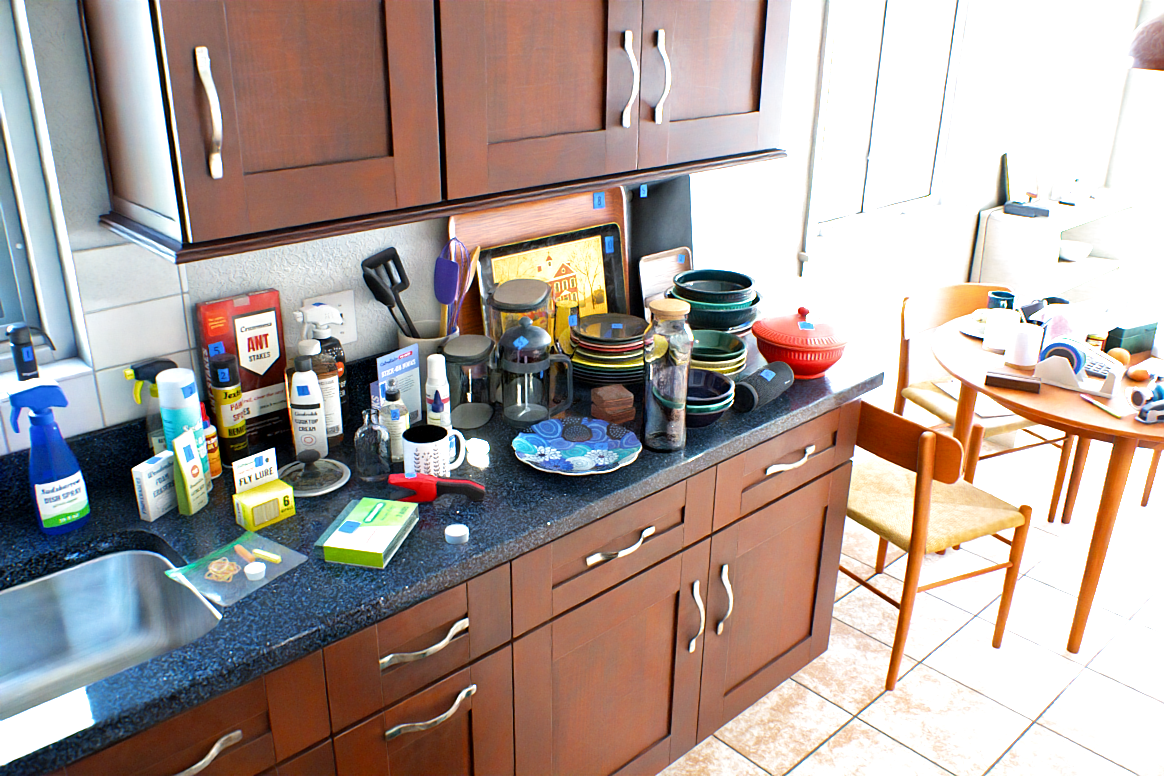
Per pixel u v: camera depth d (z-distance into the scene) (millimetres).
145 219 1553
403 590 1486
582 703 1954
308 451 1781
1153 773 2373
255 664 1339
